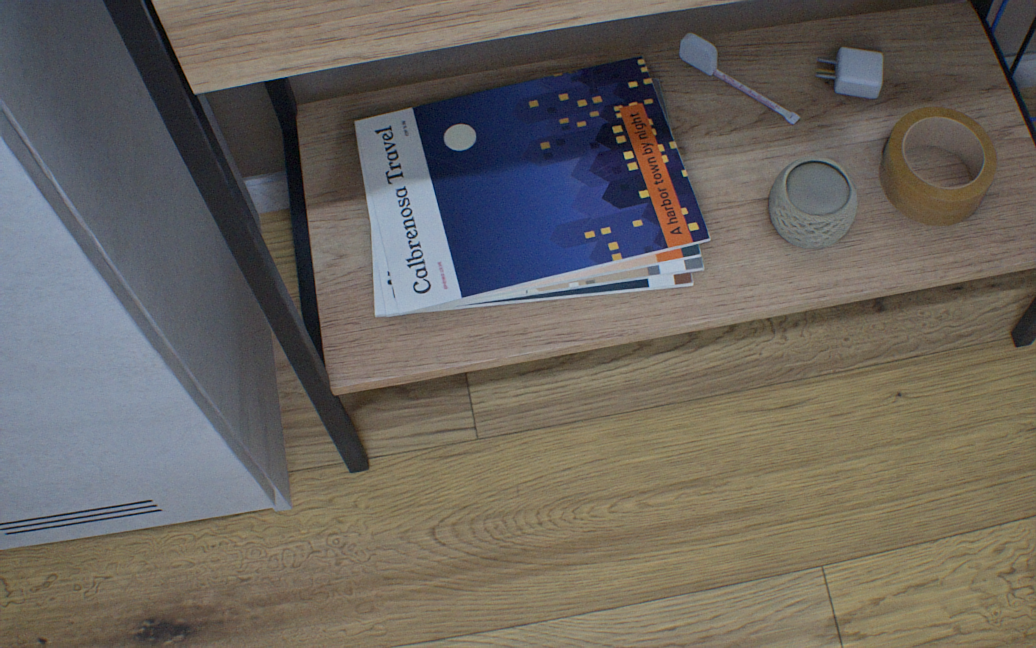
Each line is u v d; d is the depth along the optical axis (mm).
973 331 1345
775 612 1232
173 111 713
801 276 1143
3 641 1254
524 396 1342
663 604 1242
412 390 1351
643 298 1142
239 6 646
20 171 658
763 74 1237
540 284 1136
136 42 652
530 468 1309
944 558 1243
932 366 1331
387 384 1133
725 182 1187
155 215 940
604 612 1242
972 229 1154
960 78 1226
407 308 1127
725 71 1240
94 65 828
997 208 1162
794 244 1151
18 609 1268
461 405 1341
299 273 1190
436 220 1163
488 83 1248
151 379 919
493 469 1310
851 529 1262
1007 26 1368
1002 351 1334
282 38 676
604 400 1336
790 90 1228
